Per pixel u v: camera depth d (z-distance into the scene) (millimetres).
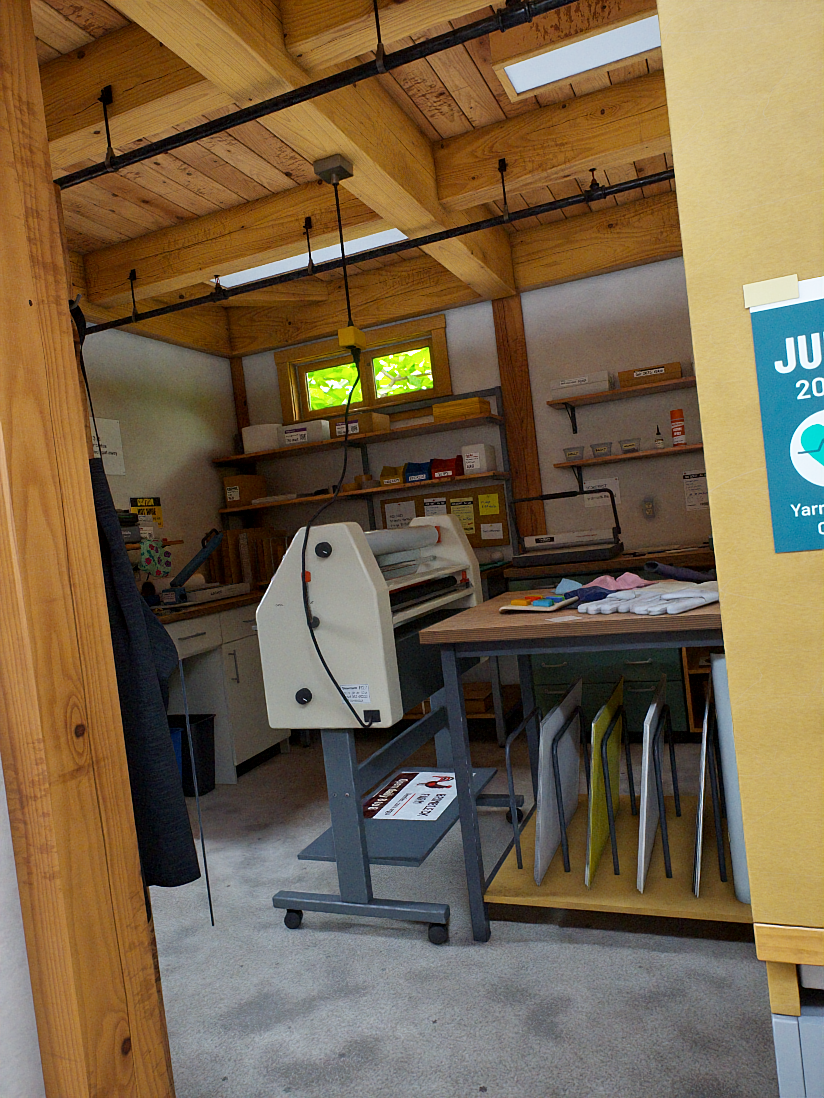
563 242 4283
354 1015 1898
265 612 2271
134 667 1350
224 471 5093
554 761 2234
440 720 2992
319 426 4663
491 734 4236
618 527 3948
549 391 4479
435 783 2873
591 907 2047
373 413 4550
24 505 978
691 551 3691
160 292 3965
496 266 4052
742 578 494
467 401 4307
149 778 1353
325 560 2184
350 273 4747
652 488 4302
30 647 966
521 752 3851
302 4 2102
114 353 4264
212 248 3691
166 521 4524
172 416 4664
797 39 462
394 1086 1639
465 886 2503
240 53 1975
